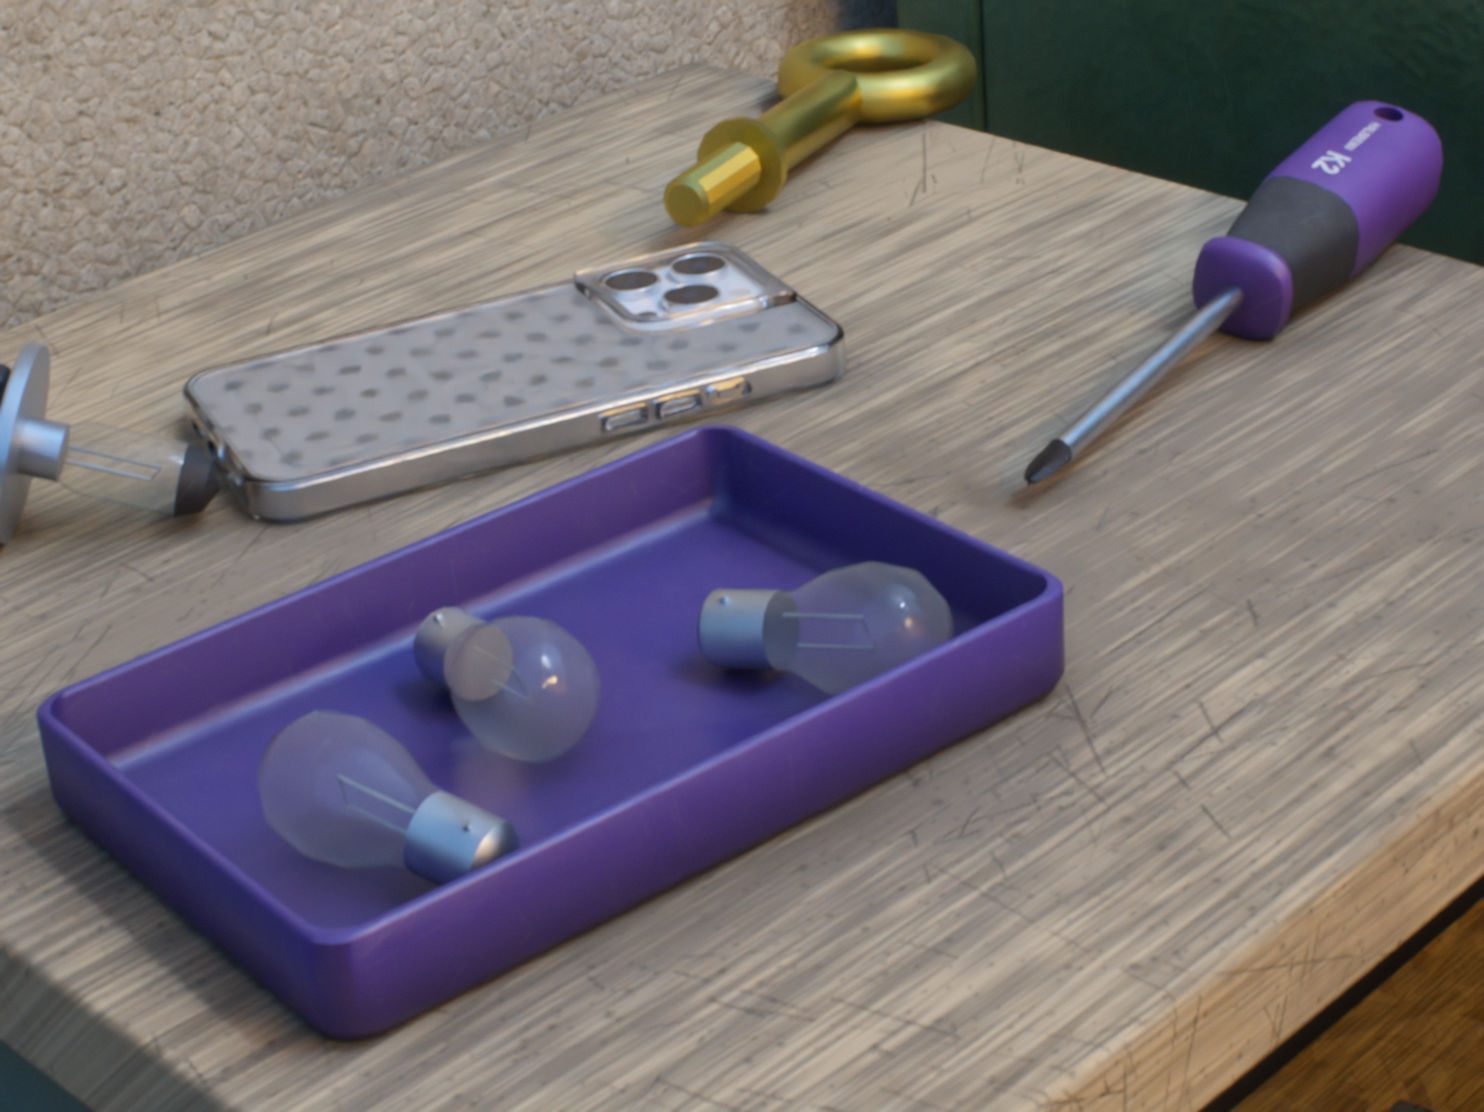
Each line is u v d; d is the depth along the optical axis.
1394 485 0.636
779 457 0.619
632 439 0.682
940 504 0.642
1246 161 0.910
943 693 0.543
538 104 0.932
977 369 0.705
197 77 0.833
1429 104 0.851
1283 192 0.722
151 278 0.797
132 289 0.791
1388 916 0.524
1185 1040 0.482
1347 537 0.616
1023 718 0.560
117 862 0.535
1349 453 0.652
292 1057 0.479
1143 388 0.666
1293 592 0.597
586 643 0.591
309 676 0.582
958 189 0.813
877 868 0.518
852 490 0.602
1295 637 0.580
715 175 0.779
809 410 0.690
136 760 0.560
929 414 0.684
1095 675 0.573
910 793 0.539
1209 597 0.597
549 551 0.614
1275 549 0.614
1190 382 0.690
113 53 0.810
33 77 0.793
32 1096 0.584
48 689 0.595
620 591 0.610
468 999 0.491
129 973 0.503
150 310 0.776
